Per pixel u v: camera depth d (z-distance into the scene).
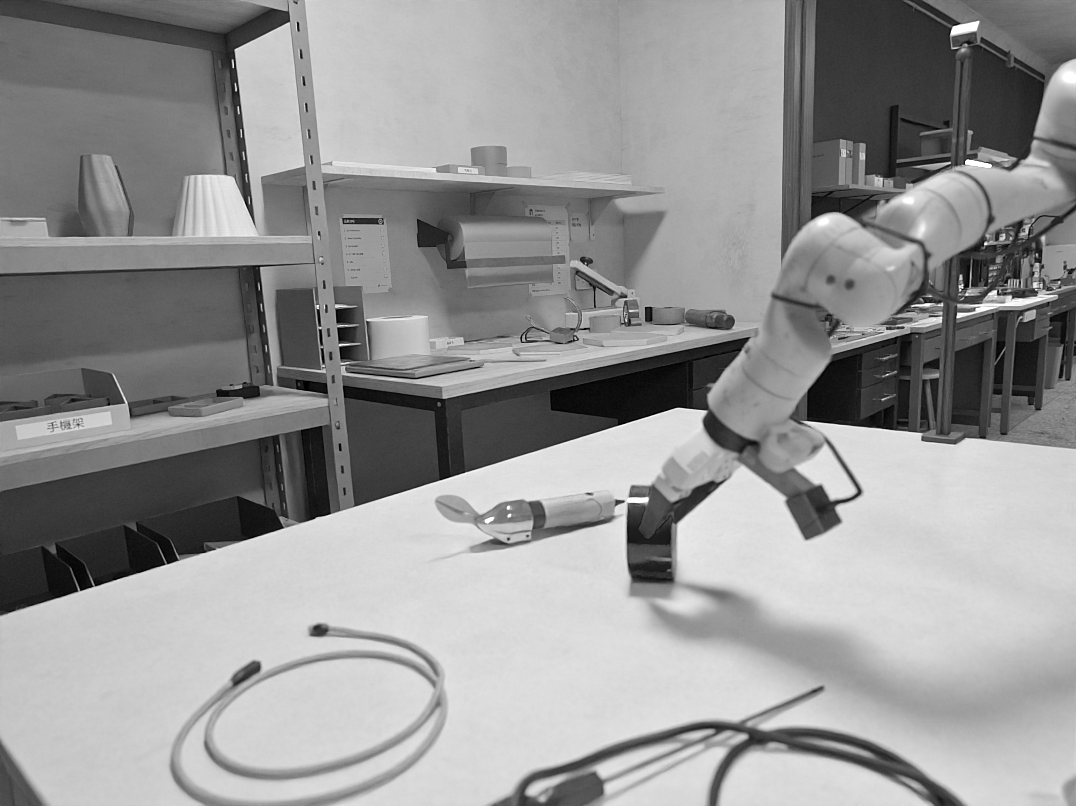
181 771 0.571
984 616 0.761
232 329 1.833
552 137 2.555
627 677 0.680
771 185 2.450
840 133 4.150
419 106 2.159
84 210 1.376
